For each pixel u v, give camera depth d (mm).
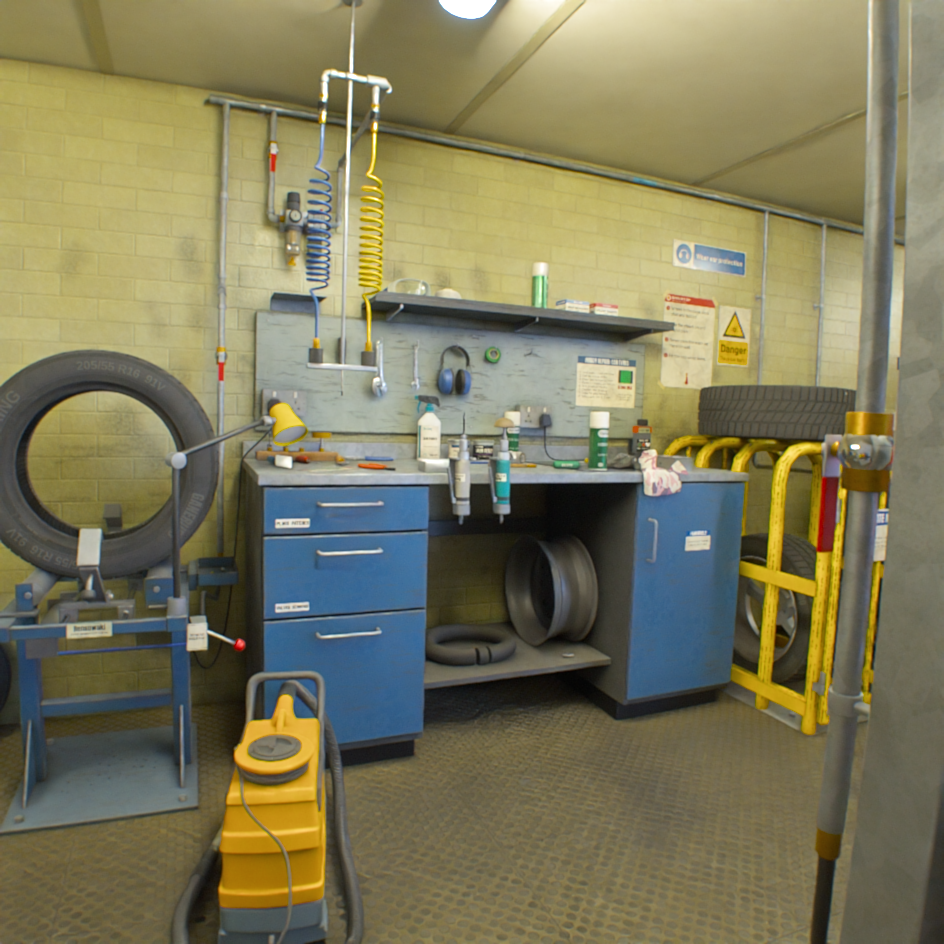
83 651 1747
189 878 1427
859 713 504
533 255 2742
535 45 1906
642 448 2822
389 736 1985
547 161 2680
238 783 1284
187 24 1824
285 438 1920
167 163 2197
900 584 449
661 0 1666
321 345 2429
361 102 2312
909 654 442
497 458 1970
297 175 2363
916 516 439
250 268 2330
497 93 2220
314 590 1864
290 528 1825
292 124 2340
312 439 2463
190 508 1825
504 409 2729
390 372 2536
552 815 1784
